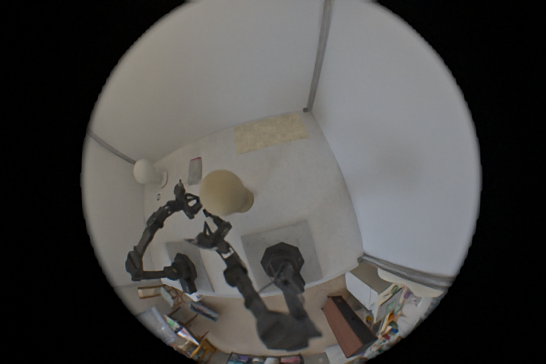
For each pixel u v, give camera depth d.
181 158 0.689
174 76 0.255
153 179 0.511
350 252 0.507
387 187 0.323
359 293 0.688
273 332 0.089
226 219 0.572
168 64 0.178
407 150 0.208
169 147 0.651
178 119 0.495
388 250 0.311
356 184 0.521
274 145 0.693
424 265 0.106
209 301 0.957
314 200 0.598
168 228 0.539
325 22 0.163
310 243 0.519
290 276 0.322
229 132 0.733
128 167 0.431
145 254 0.396
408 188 0.227
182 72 0.263
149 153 0.567
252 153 0.680
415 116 0.142
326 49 0.313
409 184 0.221
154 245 0.484
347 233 0.540
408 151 0.205
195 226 0.555
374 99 0.260
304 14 0.140
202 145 0.711
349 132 0.468
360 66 0.230
